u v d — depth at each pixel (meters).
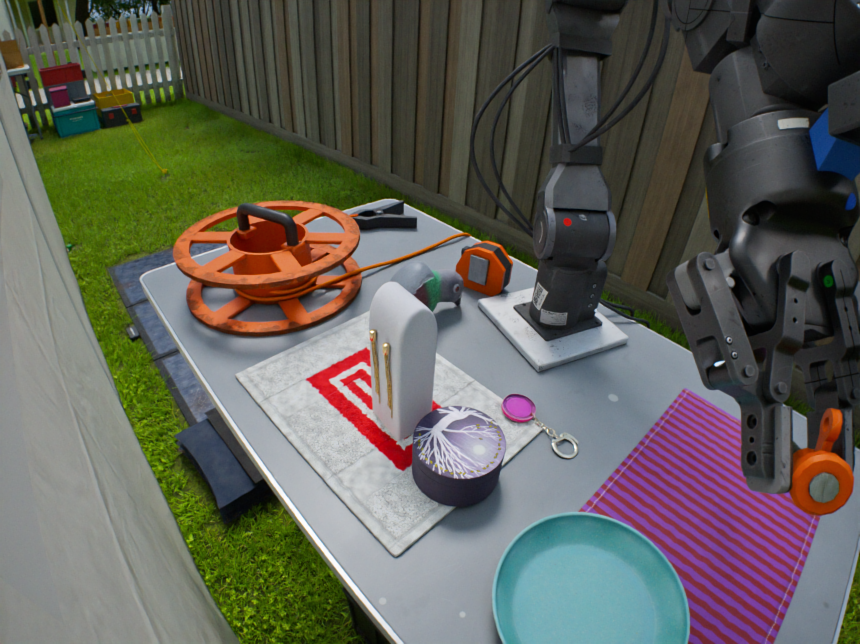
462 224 2.469
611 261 1.894
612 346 0.568
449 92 2.189
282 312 0.597
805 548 0.345
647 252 1.740
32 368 0.280
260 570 0.985
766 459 0.171
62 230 2.277
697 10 0.233
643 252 1.753
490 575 0.336
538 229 0.528
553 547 0.350
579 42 0.466
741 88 0.207
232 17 3.564
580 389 0.509
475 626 0.304
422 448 0.377
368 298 0.633
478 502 0.389
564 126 0.478
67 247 2.110
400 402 0.402
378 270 0.695
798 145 0.177
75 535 0.201
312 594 0.957
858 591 0.905
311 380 0.493
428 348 0.386
